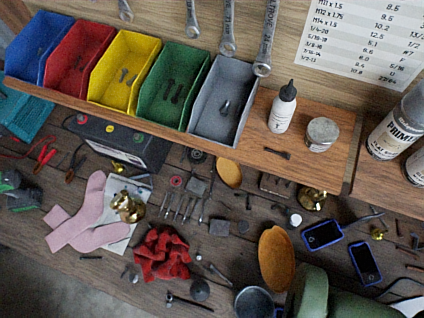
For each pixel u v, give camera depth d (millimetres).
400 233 901
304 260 891
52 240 938
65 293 1701
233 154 623
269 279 872
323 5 459
